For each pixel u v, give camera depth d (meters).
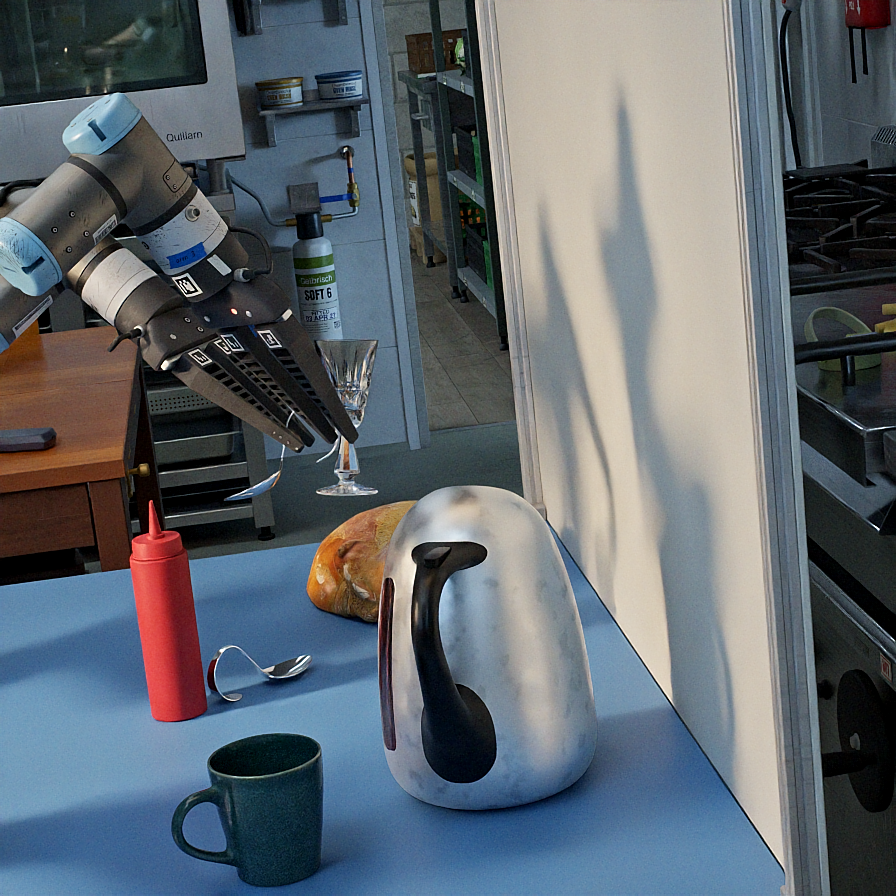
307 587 2.229
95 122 1.604
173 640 1.917
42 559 3.472
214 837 1.670
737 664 1.569
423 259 9.341
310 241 5.620
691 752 1.737
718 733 1.669
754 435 1.344
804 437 2.304
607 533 2.065
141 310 1.905
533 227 2.280
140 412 3.711
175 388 5.003
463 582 1.614
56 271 1.587
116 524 2.733
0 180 4.822
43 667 2.132
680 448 1.671
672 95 1.536
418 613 1.557
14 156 4.813
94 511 2.726
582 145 1.924
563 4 1.926
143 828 1.702
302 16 5.596
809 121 5.638
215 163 4.935
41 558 3.472
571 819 1.631
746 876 1.503
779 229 1.301
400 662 1.646
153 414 5.036
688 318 1.581
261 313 1.665
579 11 1.853
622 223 1.785
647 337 1.743
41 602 2.358
